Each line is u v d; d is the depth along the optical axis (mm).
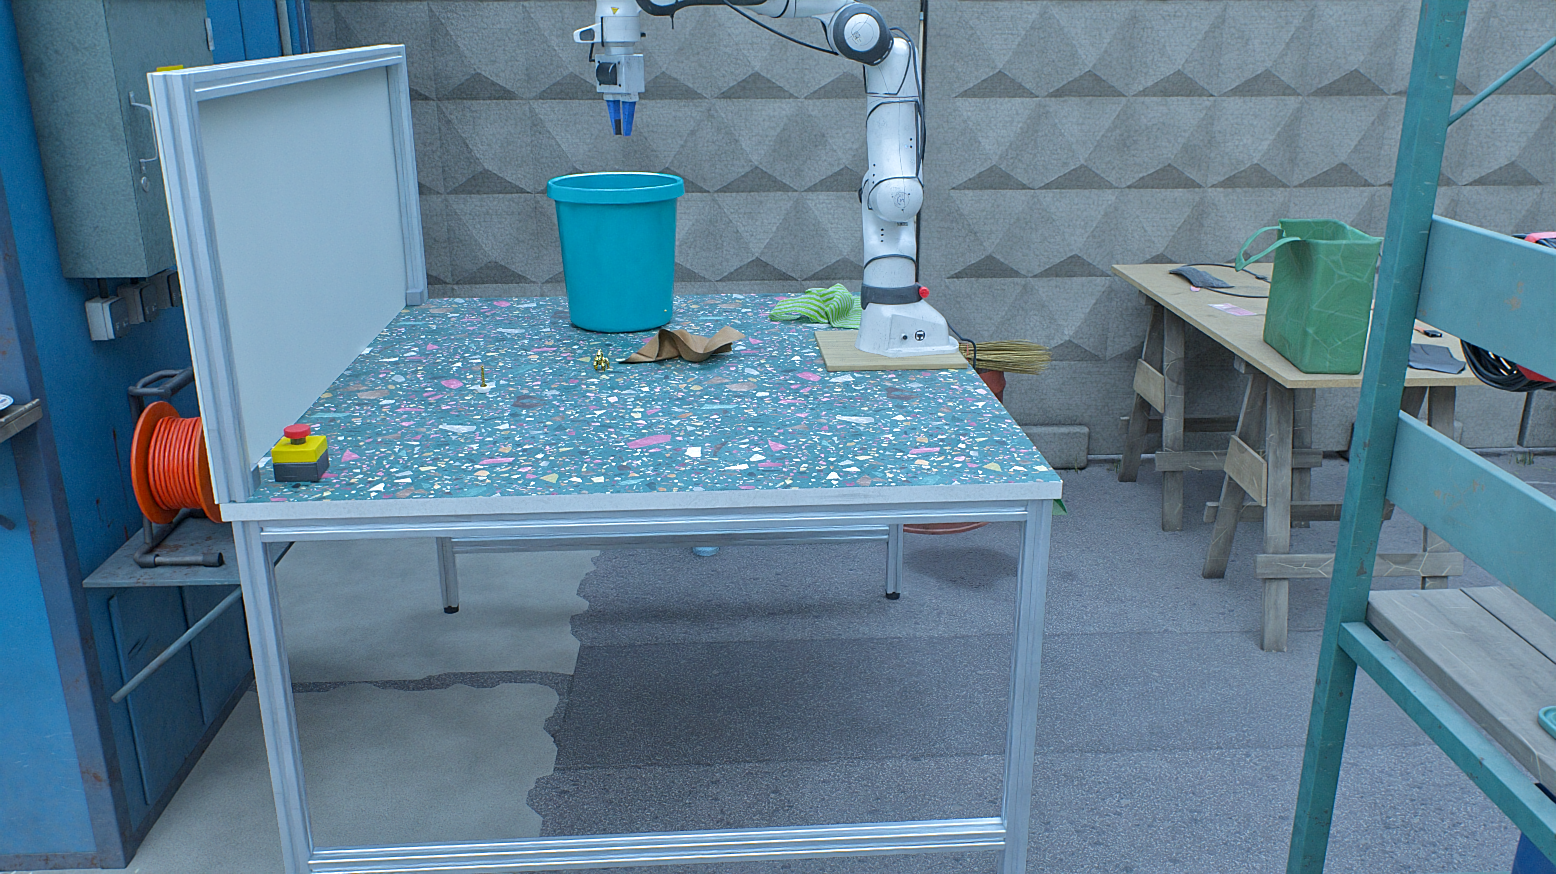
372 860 2133
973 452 2113
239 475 1887
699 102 4095
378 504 1917
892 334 2648
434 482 1983
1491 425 4609
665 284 2905
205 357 1826
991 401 2387
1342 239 3123
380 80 2953
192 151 1732
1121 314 4397
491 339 2839
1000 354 3957
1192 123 4189
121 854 2435
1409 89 1599
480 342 2813
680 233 4210
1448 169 4279
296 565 3777
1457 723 1551
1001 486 1978
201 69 1832
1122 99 4166
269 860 2470
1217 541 3609
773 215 4215
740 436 2194
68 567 2249
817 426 2246
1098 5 4064
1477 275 1528
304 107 2366
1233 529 3587
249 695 3063
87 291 2340
